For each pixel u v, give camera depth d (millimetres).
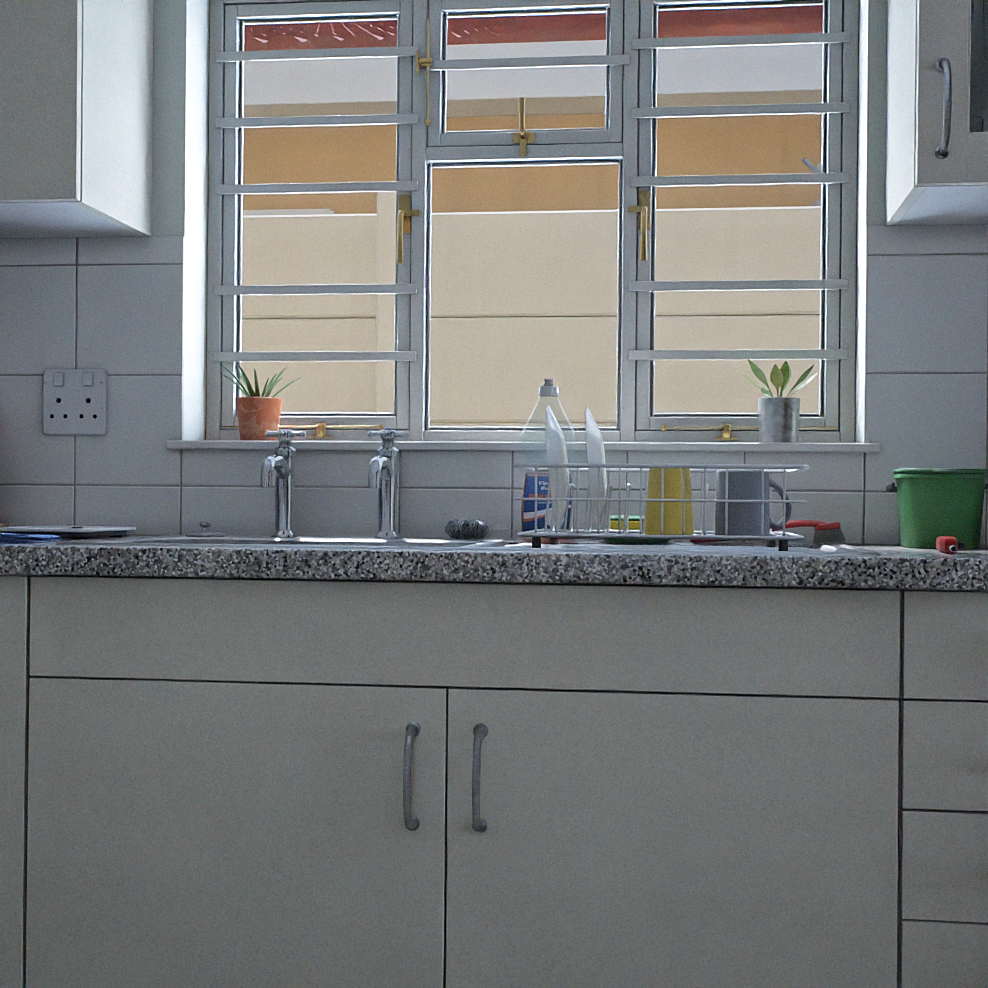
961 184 2158
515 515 2555
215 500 2625
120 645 2049
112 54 2461
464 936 1984
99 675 2052
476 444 2552
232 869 2027
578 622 1966
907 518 2297
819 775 1924
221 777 2029
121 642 2048
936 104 2151
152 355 2641
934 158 2151
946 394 2461
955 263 2460
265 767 2021
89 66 2366
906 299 2470
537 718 1973
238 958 2025
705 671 1944
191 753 2035
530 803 1973
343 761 2007
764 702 1934
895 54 2378
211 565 2003
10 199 2335
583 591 1965
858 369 2573
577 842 1965
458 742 1986
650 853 1952
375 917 2000
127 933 2046
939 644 1905
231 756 2027
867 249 2479
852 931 1918
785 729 1930
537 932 1972
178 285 2635
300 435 2501
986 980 1896
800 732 1928
